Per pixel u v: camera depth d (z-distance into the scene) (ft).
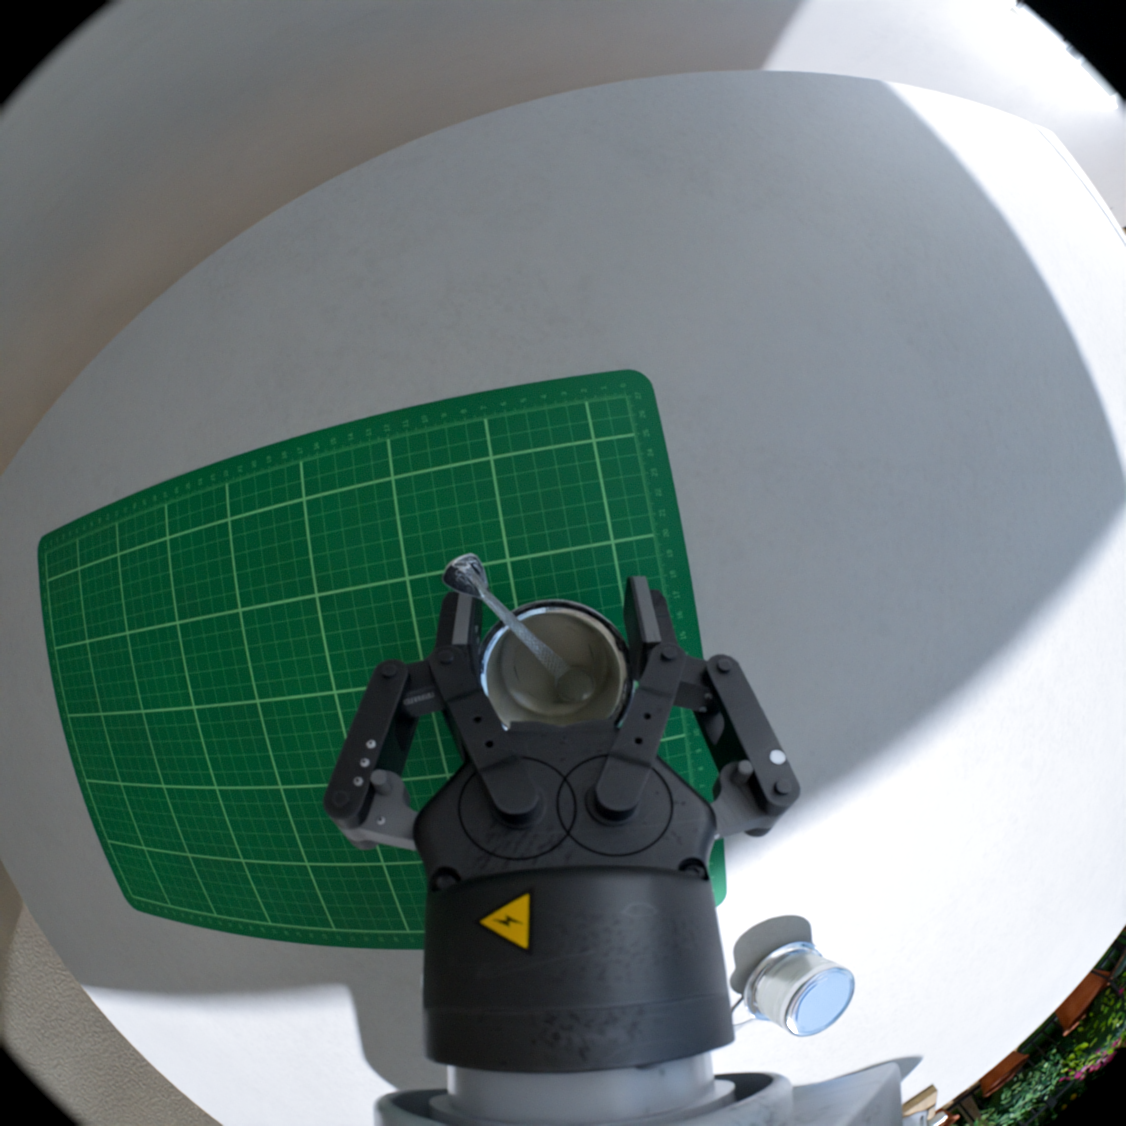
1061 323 0.868
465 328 0.832
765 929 0.838
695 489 0.839
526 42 0.937
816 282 0.847
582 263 0.837
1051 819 0.858
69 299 0.878
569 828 0.420
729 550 0.839
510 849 0.403
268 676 0.812
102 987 0.791
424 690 0.549
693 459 0.839
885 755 0.845
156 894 0.800
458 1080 0.231
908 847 0.846
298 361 0.826
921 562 0.848
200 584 0.810
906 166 0.859
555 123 0.839
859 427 0.846
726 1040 0.244
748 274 0.844
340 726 0.815
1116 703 0.867
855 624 0.844
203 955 0.810
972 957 0.853
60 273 0.759
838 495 0.844
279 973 0.816
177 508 0.809
